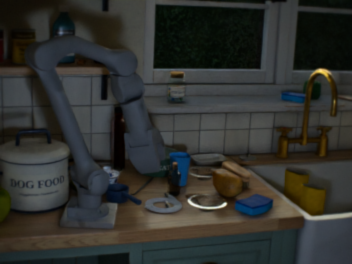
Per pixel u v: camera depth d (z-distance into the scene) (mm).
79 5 1844
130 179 1805
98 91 1926
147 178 1823
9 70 1630
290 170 1965
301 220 1558
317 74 2019
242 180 1757
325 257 1597
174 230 1452
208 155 2058
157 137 1505
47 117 1898
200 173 1861
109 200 1595
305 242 1578
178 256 1509
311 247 1575
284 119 2158
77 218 1432
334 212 2172
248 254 1581
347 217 1581
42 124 1899
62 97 1335
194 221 1490
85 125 1943
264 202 1575
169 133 2038
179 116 2032
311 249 1577
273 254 1596
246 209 1552
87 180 1396
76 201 1480
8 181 1473
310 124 2197
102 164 1949
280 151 2119
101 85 1917
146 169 1516
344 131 2251
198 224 1472
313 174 2102
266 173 2042
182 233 1461
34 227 1402
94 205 1446
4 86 1831
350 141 2271
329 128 2167
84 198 1437
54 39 1287
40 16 1817
